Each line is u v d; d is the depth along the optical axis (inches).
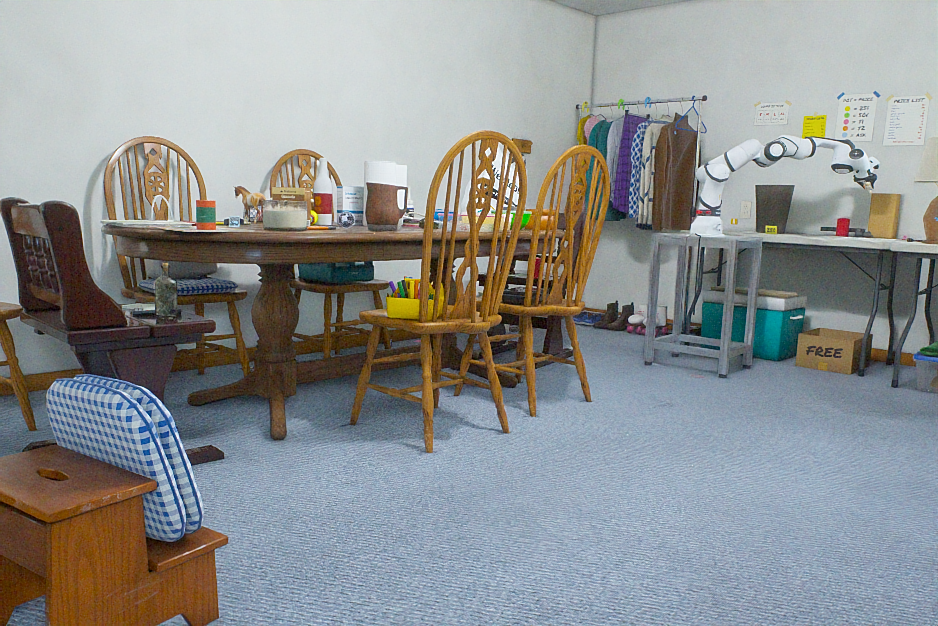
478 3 199.27
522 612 67.34
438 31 190.78
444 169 102.83
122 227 103.95
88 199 137.37
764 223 193.54
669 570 76.05
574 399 141.45
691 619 67.12
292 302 122.37
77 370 139.17
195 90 148.81
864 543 83.81
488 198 109.95
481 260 212.00
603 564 76.85
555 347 173.67
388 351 141.23
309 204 118.41
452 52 194.95
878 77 183.52
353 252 110.14
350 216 122.14
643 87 225.99
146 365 95.07
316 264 155.96
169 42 144.14
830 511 92.47
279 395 119.22
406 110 186.64
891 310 179.04
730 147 209.59
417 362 146.75
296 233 102.35
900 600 71.67
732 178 209.91
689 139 210.05
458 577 73.20
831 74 190.60
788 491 98.61
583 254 131.17
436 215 153.76
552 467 104.60
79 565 53.88
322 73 168.57
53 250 85.54
